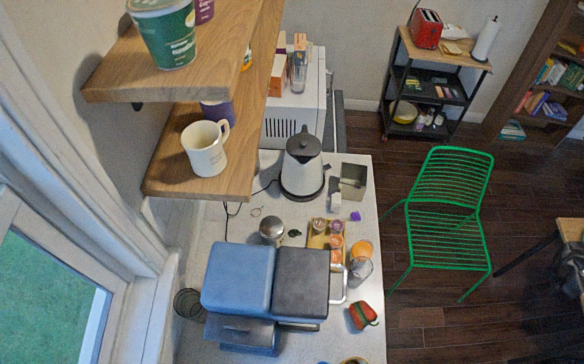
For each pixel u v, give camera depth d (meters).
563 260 1.221
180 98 0.430
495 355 1.630
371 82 2.534
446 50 1.845
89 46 0.421
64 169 0.387
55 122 0.357
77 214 0.472
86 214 0.468
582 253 1.188
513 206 2.261
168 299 0.725
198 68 0.434
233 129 0.747
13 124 0.293
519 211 2.235
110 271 0.644
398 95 2.133
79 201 0.440
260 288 0.688
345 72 2.468
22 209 0.383
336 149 1.397
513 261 1.720
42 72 0.330
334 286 0.991
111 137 0.523
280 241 1.022
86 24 0.402
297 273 0.708
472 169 2.457
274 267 0.732
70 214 0.474
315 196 1.155
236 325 0.680
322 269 0.715
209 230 1.086
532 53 1.961
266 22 1.057
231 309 0.670
